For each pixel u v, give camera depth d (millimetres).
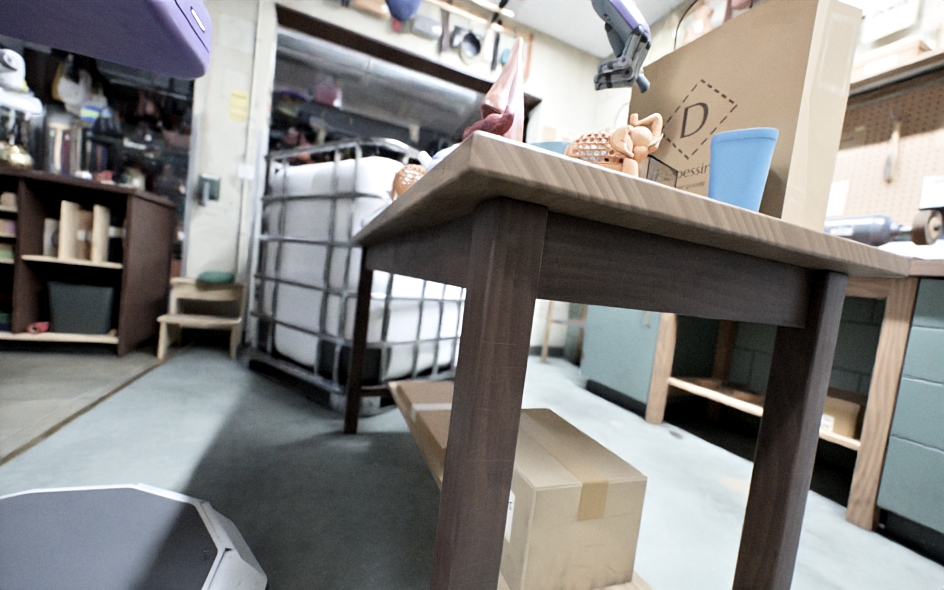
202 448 1200
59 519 514
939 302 1094
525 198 312
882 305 1619
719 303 450
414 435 1057
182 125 5229
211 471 1083
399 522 963
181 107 5148
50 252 1971
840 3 473
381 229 703
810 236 406
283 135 5161
